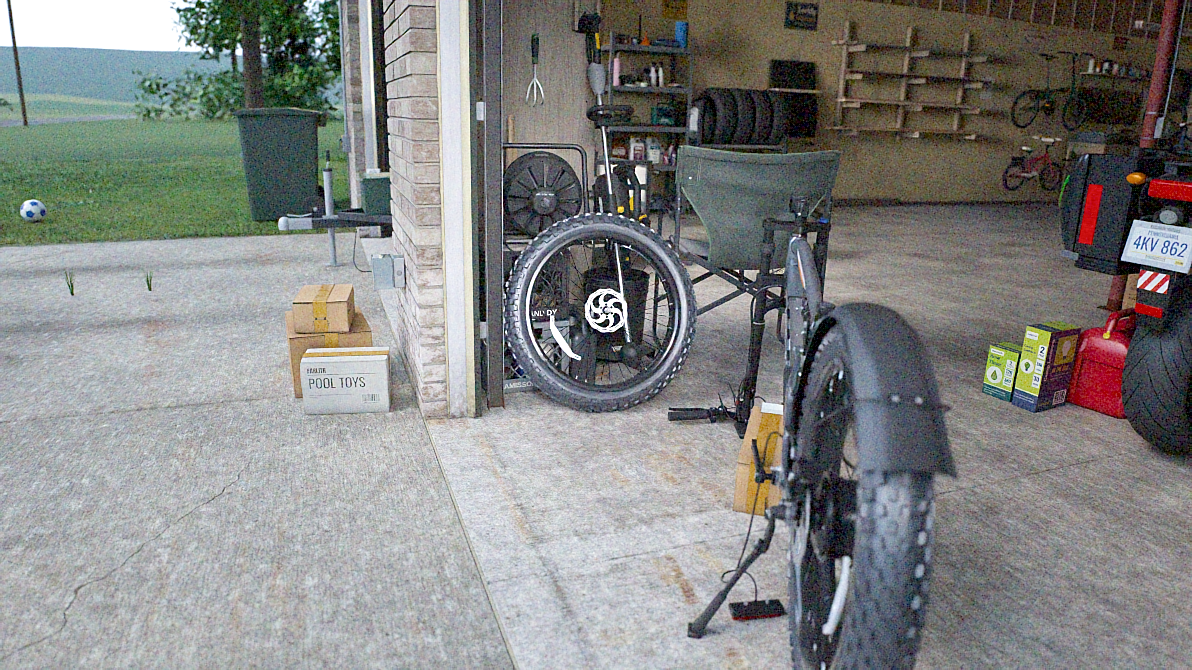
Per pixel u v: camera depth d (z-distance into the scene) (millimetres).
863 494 1028
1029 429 2636
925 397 1012
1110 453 2447
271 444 2382
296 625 1547
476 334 2547
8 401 2644
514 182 2733
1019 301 4566
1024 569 1795
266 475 2180
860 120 9046
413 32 2243
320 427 2521
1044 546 1895
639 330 3265
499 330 2654
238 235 6193
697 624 1541
